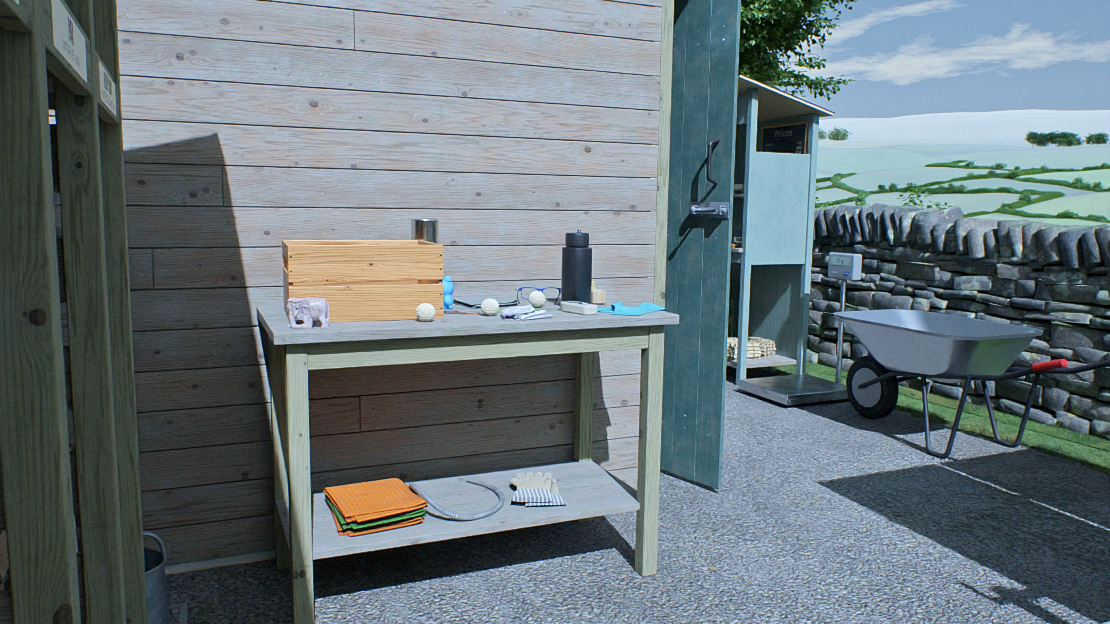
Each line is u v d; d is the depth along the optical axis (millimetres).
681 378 3338
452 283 2458
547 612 2272
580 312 2367
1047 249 4420
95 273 1192
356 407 2620
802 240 5264
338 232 2531
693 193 3221
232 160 2386
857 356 5630
